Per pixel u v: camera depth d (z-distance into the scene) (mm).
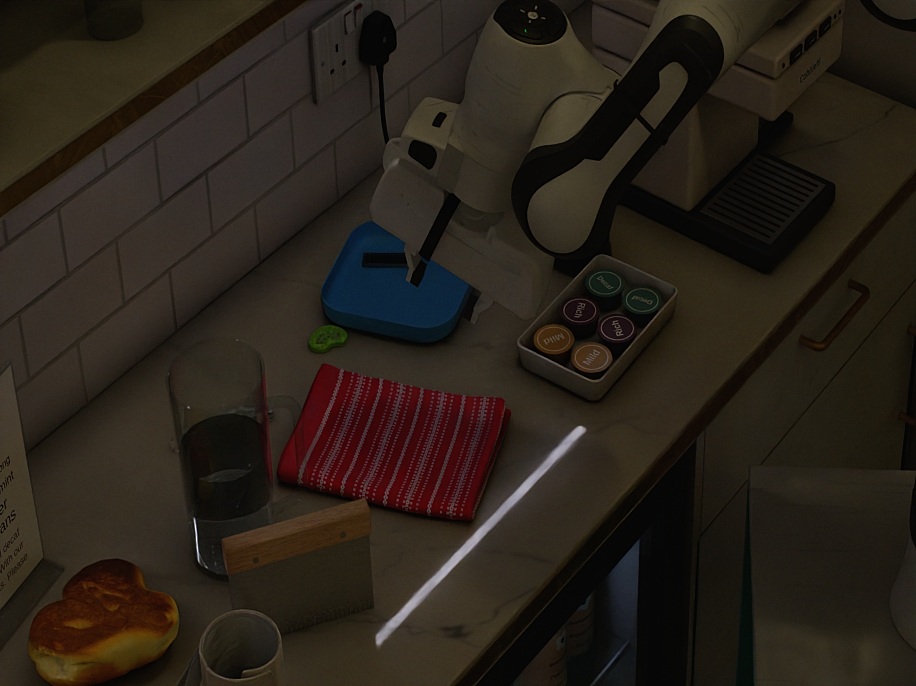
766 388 2419
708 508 2381
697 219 2445
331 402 2241
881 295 2647
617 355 2294
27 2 2010
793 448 2547
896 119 2645
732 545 2475
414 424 2212
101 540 2110
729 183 2494
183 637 2003
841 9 2365
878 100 2681
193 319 2385
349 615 2017
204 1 1995
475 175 1924
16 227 2102
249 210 2413
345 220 2522
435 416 2218
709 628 2493
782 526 2120
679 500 2306
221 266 2400
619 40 2411
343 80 2474
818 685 1953
